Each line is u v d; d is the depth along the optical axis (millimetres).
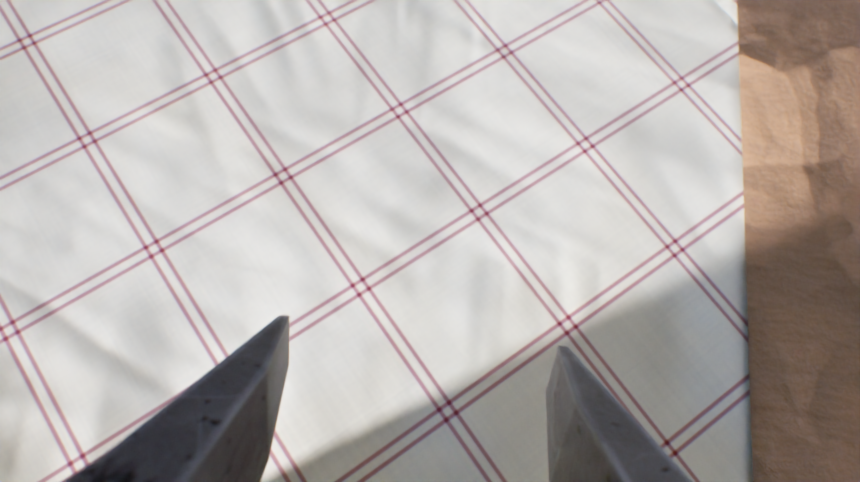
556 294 217
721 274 223
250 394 89
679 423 205
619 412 94
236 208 220
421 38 248
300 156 228
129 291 208
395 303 212
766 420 205
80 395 196
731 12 263
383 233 220
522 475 196
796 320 217
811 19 262
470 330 210
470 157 232
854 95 251
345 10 251
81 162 222
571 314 215
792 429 204
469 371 206
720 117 245
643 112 243
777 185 234
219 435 80
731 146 241
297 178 225
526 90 243
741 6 262
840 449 203
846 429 205
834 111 248
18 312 203
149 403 196
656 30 257
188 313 206
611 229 226
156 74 236
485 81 244
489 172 231
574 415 96
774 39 257
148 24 243
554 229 225
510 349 209
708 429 204
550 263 220
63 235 213
